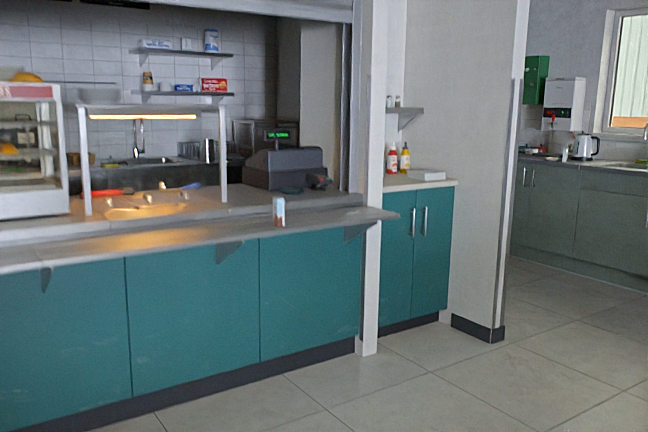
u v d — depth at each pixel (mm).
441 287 3474
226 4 2386
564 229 4614
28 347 2138
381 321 3234
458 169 3356
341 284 2957
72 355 2236
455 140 3352
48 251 1963
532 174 4809
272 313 2742
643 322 3645
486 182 3194
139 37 4270
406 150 3588
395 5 3518
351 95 2843
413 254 3287
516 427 2445
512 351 3192
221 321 2590
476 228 3288
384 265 3170
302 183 3055
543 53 5248
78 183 3665
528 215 4884
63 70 4018
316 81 3183
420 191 3228
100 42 4123
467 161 3292
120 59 4221
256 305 2682
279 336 2790
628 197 4158
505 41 2994
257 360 2741
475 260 3319
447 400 2657
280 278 2733
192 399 2617
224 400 2626
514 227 5016
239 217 2544
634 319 3694
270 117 5019
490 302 3259
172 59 4440
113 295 2287
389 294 3232
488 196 3192
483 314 3311
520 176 4910
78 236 2166
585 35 4898
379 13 2747
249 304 2659
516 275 4595
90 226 2175
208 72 4624
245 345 2687
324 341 2960
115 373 2349
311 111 3256
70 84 4059
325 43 3075
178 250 2411
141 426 2409
